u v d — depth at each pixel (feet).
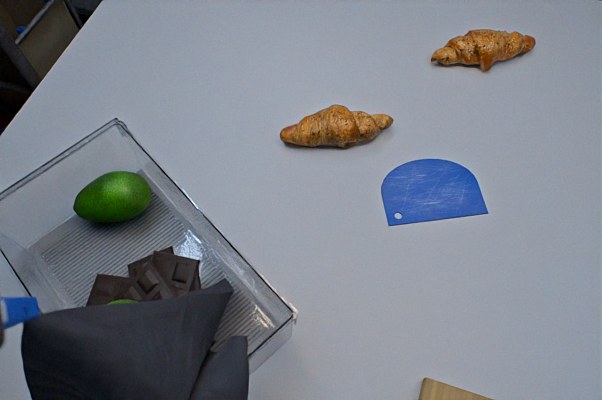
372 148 2.410
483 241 2.151
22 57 4.708
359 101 2.553
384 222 2.216
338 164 2.374
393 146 2.410
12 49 4.580
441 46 2.712
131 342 1.364
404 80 2.607
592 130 2.404
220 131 2.499
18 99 5.775
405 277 2.088
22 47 4.845
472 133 2.426
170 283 1.980
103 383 1.316
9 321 0.967
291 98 2.582
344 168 2.361
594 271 2.065
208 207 2.292
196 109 2.575
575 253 2.106
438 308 2.019
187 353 1.591
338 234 2.197
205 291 2.003
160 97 2.624
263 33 2.820
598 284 2.038
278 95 2.596
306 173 2.357
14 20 5.806
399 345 1.955
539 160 2.336
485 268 2.092
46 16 5.020
